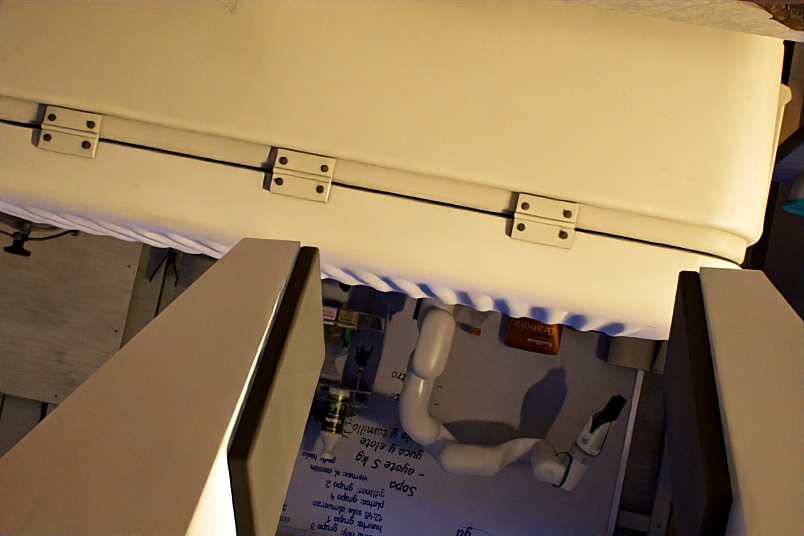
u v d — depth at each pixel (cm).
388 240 121.3
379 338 374.2
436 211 120.9
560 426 367.0
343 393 357.9
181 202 123.6
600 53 120.3
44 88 124.4
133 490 9.0
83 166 124.5
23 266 386.7
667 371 12.3
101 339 382.3
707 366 10.6
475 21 121.8
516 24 121.4
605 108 119.5
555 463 327.6
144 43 124.2
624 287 118.8
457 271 121.4
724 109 118.6
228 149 123.4
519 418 368.3
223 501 9.6
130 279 383.2
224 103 122.7
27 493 8.9
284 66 122.7
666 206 117.7
